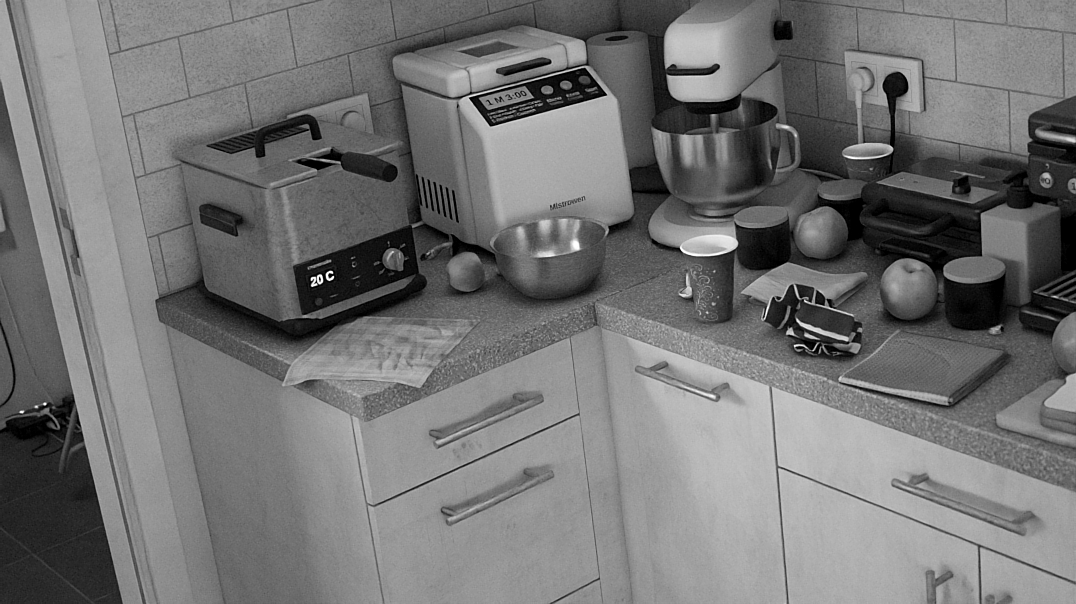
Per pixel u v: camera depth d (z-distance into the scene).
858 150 2.813
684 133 2.863
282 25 2.894
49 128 2.682
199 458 2.936
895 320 2.409
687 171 2.710
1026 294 2.377
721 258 2.429
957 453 2.167
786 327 2.432
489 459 2.598
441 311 2.647
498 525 2.636
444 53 2.908
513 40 2.937
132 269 2.819
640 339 2.545
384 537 2.507
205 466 2.926
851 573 2.396
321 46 2.948
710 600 2.677
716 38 2.649
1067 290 2.294
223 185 2.621
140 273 2.829
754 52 2.736
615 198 2.866
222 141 2.751
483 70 2.801
